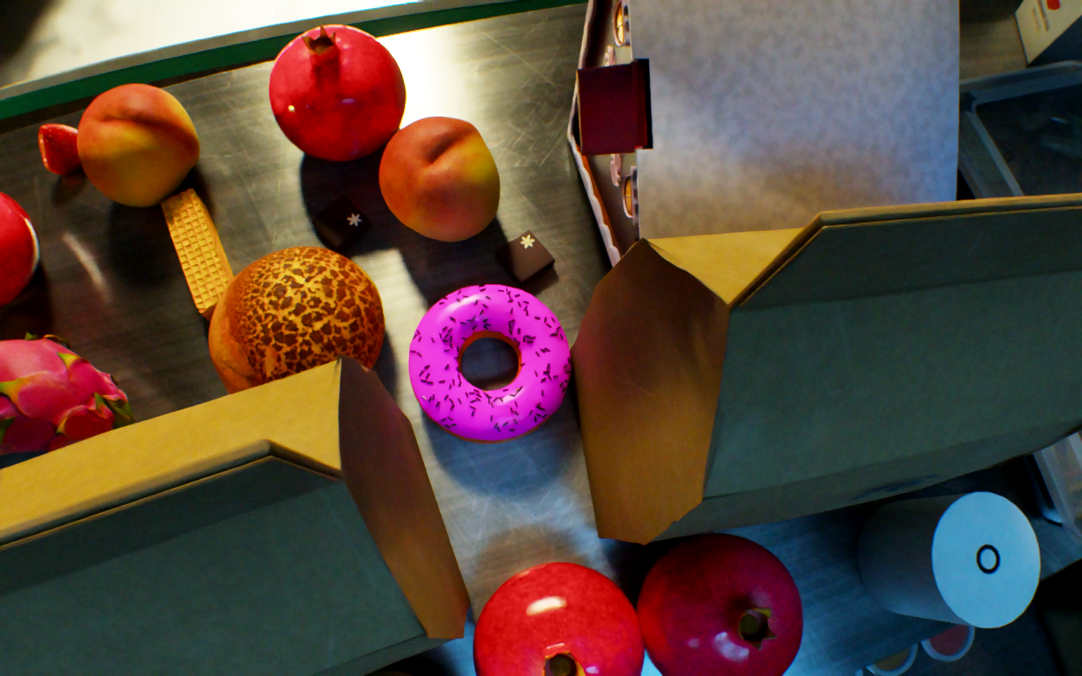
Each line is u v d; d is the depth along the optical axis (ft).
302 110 1.264
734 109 1.009
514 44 1.640
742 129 1.019
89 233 1.393
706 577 1.059
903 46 1.020
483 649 1.032
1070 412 0.722
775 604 1.042
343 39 1.280
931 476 0.807
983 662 1.979
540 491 1.326
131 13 1.760
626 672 1.008
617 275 0.882
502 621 1.026
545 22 1.671
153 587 0.458
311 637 0.550
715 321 0.573
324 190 1.474
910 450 0.695
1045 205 0.393
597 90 0.972
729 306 0.523
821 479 0.703
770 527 1.346
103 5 1.762
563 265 1.472
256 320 1.142
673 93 0.989
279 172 1.477
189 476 0.298
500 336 1.344
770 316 0.536
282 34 1.825
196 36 1.751
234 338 1.145
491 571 1.273
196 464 0.299
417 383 1.266
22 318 1.322
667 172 1.020
